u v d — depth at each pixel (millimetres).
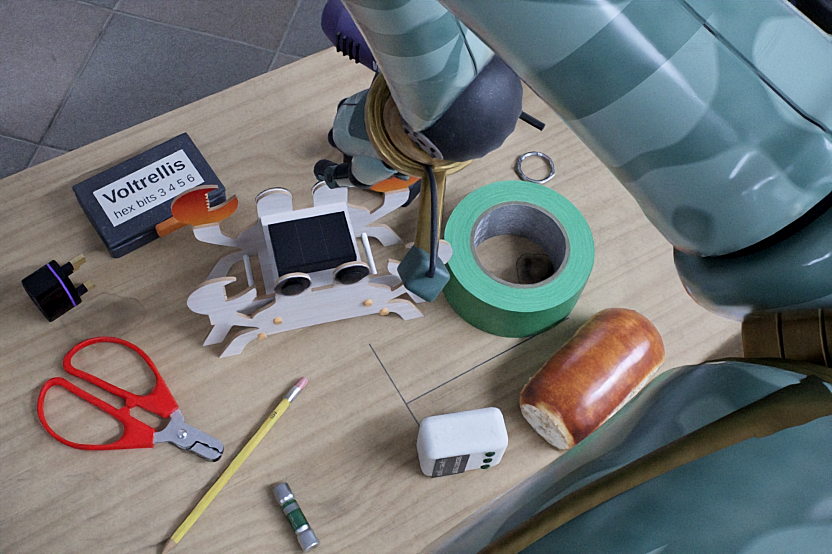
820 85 246
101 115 1859
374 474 790
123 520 761
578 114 263
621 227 914
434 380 831
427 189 516
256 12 2001
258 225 806
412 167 518
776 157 244
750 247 262
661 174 258
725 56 243
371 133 517
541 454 807
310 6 2018
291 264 764
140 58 1928
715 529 194
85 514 761
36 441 785
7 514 757
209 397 812
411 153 485
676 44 243
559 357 798
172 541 749
